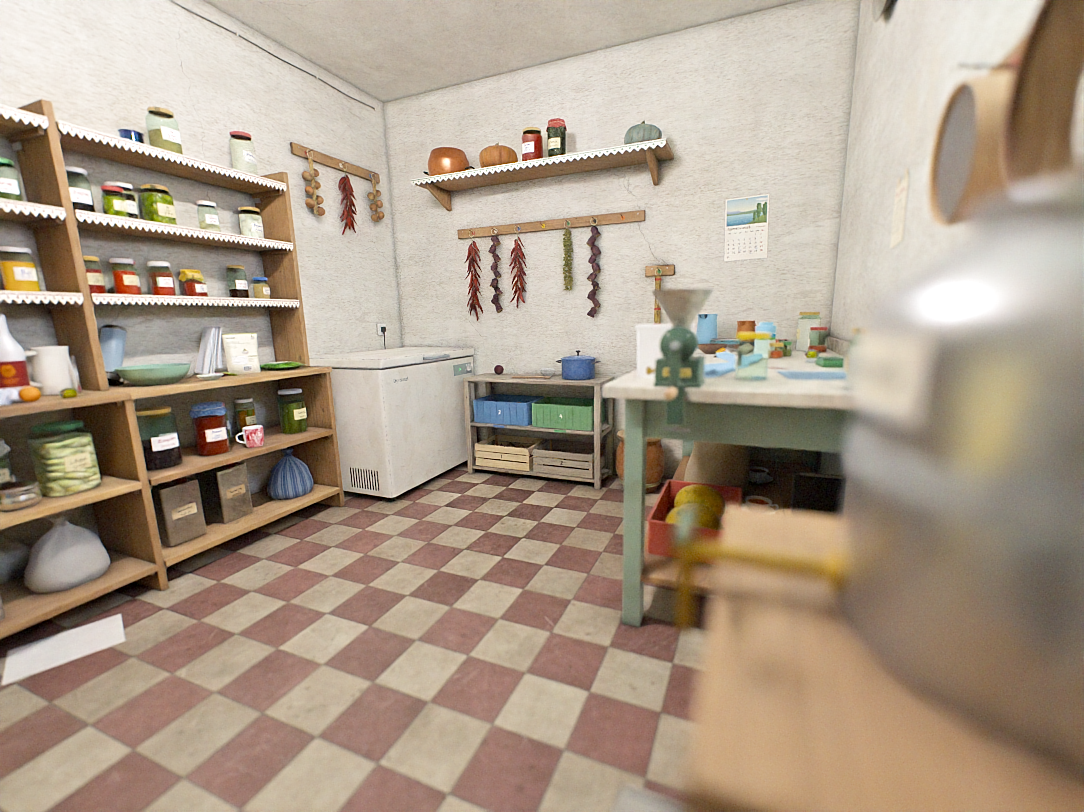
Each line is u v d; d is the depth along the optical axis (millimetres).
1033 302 239
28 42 1746
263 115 2577
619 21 2498
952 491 271
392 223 3528
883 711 289
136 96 2054
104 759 1169
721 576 442
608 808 1028
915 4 1391
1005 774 248
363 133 3225
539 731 1223
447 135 3233
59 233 1717
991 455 255
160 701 1346
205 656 1526
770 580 433
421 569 2031
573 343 3158
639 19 2484
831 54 2357
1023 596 250
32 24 1753
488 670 1439
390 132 3400
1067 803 233
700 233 2737
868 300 1746
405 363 2753
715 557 418
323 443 2688
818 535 519
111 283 2011
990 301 255
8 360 1567
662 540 1690
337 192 3055
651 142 2482
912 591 301
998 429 251
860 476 344
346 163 3078
